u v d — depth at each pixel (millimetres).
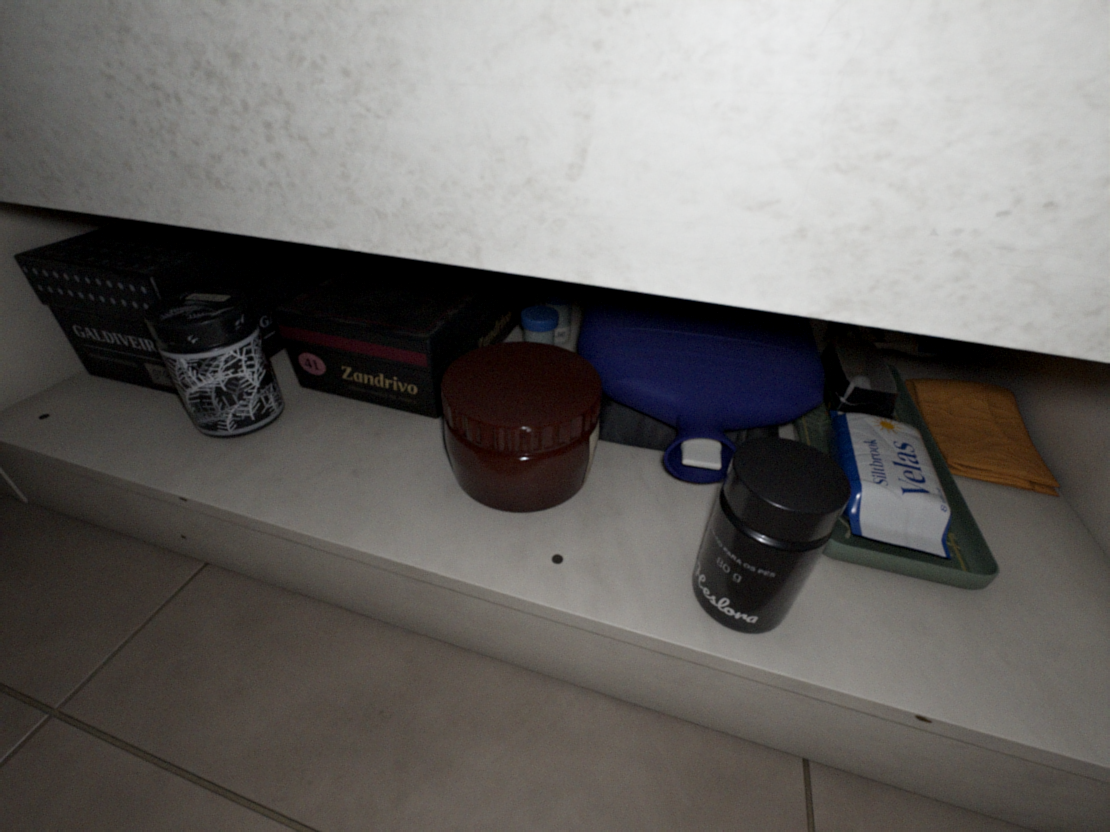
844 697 273
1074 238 148
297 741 327
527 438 320
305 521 354
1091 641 297
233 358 389
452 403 335
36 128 241
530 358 385
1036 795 275
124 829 287
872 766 306
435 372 428
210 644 377
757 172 164
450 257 215
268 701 346
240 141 213
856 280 173
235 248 459
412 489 383
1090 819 273
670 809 304
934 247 161
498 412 328
